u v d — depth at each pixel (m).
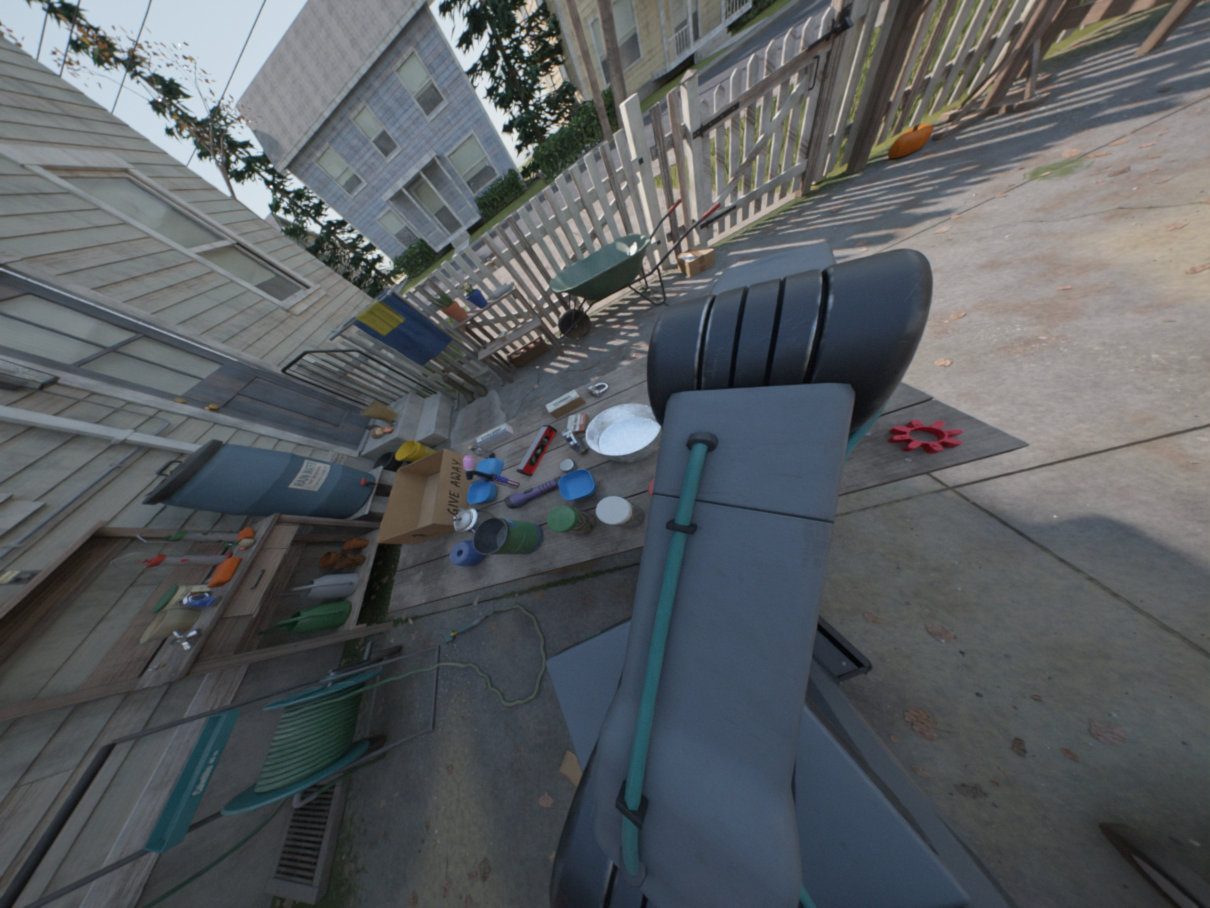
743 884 0.087
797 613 0.091
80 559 1.220
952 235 1.410
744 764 0.095
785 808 0.088
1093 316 0.979
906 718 0.710
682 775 0.101
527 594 1.405
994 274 1.211
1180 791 0.532
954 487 0.904
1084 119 1.425
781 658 0.092
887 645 0.791
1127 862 0.521
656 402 0.132
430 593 0.719
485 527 0.611
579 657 0.370
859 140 1.920
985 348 1.076
